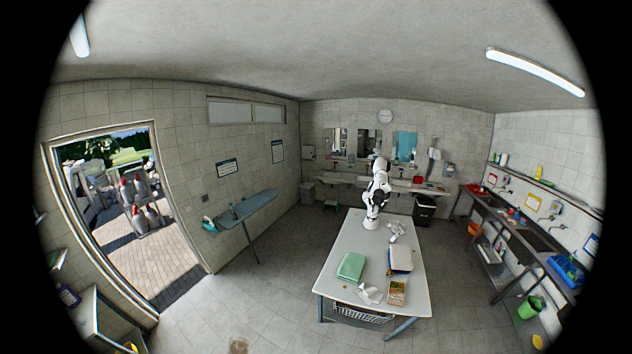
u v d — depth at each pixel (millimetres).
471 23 265
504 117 1211
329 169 3297
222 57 768
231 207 1346
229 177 1717
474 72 666
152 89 659
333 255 1043
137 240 1495
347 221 1479
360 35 659
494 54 332
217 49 647
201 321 806
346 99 2648
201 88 1118
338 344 807
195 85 1043
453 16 285
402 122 2360
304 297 1326
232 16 401
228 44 631
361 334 879
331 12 469
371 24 535
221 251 1595
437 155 2015
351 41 742
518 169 992
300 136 3329
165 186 982
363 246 1116
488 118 1533
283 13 460
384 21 488
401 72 1142
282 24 550
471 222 1783
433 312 899
